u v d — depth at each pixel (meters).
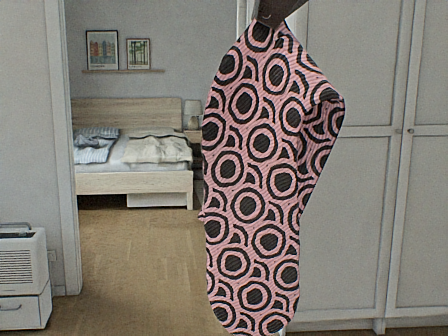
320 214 2.218
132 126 6.362
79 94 6.266
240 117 0.357
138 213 4.480
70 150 2.687
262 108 0.356
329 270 2.287
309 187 0.368
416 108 2.128
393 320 2.445
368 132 2.128
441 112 2.139
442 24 2.048
